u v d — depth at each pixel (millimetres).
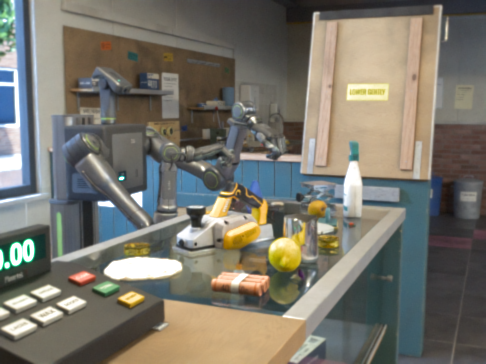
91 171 2159
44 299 912
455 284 4518
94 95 4362
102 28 4444
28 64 3818
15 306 864
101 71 2381
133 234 1726
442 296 4227
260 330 986
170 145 2153
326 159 3221
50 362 763
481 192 7216
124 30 4707
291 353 968
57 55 4006
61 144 2415
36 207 3902
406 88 3098
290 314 1063
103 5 4440
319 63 3309
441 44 7601
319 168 3246
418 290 3143
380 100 3160
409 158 3055
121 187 2218
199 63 5856
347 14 3269
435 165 7666
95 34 4333
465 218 7222
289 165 3347
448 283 4543
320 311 1127
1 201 3582
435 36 3089
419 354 3182
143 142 2574
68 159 2159
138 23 4809
